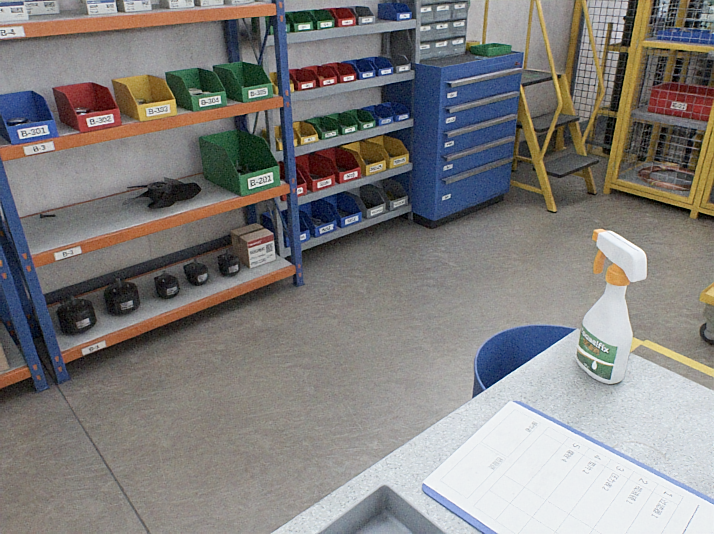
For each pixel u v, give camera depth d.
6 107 2.134
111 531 1.760
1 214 2.467
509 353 1.635
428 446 0.813
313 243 3.257
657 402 0.883
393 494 0.689
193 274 2.775
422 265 3.208
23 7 1.938
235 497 1.862
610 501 0.722
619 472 0.762
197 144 2.922
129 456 2.023
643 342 2.547
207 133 2.936
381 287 3.007
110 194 2.731
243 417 2.183
